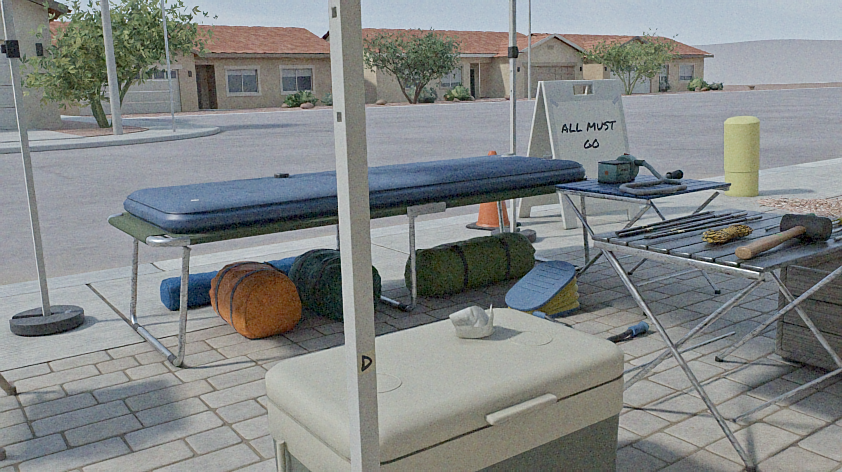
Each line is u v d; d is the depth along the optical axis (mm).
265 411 1974
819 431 1776
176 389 2138
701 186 2791
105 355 2435
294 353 2405
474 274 3067
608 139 4517
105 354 2445
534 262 3298
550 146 4606
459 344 1373
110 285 3337
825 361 2100
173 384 2176
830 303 2069
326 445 1111
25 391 2158
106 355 2435
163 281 2945
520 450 1205
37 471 1688
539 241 4019
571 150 4384
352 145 735
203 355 2410
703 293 2961
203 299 2957
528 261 3259
